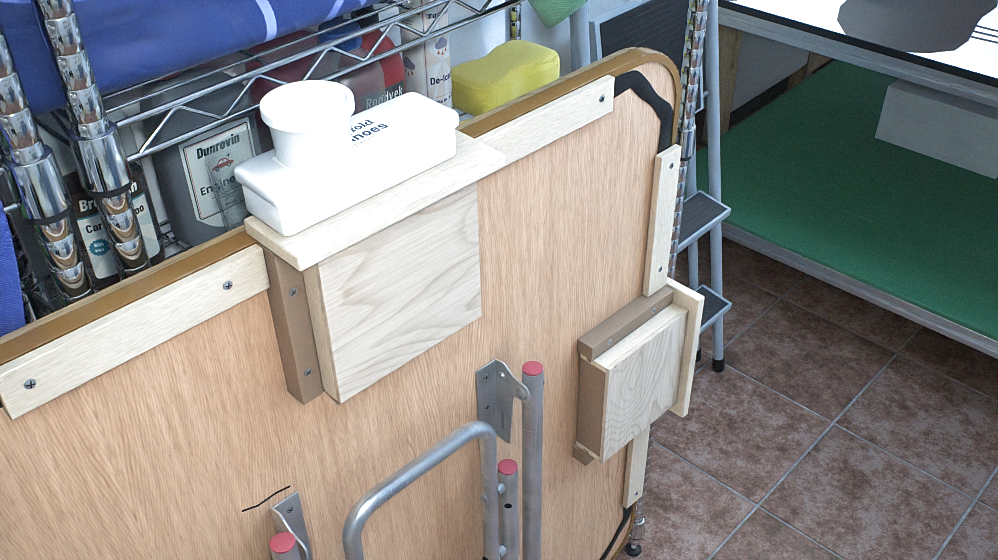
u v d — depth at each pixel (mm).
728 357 2347
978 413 2185
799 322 2450
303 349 819
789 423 2167
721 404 2218
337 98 735
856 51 1970
